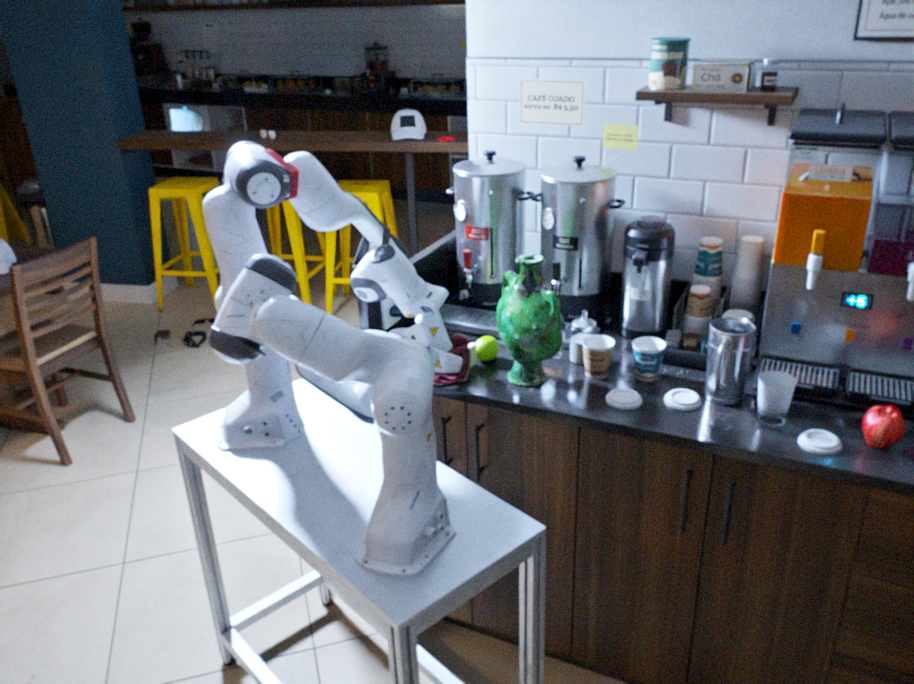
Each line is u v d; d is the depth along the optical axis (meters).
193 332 4.540
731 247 2.238
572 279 2.221
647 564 1.941
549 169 2.207
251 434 1.908
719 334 1.794
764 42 2.010
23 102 4.657
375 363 1.486
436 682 2.115
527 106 2.341
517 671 2.285
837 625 1.774
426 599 1.437
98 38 4.415
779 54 2.005
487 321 2.293
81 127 4.646
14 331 3.536
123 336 4.592
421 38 7.154
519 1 2.241
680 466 1.794
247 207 1.721
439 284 2.436
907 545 1.630
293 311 1.408
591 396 1.919
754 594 1.839
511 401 1.910
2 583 2.700
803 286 1.877
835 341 1.894
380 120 6.962
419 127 4.356
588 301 2.255
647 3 2.095
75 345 3.416
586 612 2.090
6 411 3.365
